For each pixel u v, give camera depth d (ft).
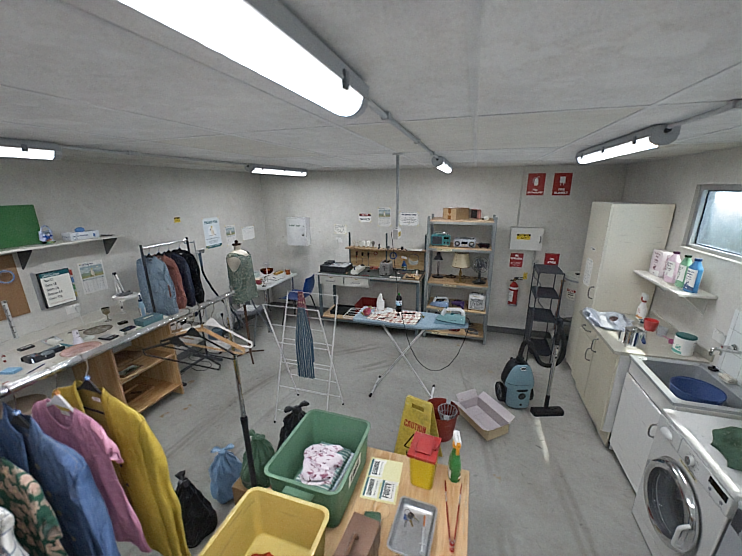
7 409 2.695
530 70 2.510
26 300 8.400
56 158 5.857
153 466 3.050
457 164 12.449
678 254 8.341
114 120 4.117
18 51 2.041
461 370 12.473
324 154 8.471
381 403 10.591
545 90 3.029
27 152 5.412
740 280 6.783
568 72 2.552
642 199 11.120
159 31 1.834
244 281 12.284
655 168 10.430
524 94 3.160
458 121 4.439
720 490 4.558
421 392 11.146
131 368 9.686
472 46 2.062
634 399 7.464
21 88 2.770
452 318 9.778
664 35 1.913
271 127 4.756
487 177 14.018
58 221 9.001
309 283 16.256
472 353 13.750
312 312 18.486
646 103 3.481
